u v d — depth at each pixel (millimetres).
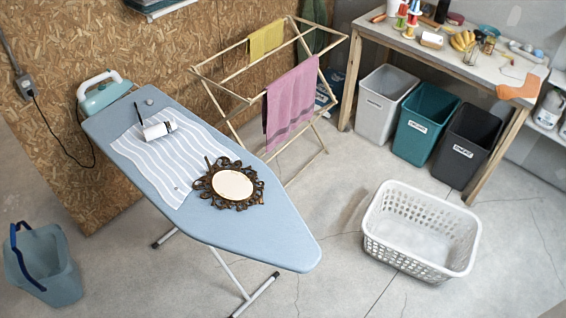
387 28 1947
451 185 2258
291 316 1685
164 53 1766
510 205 2158
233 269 1863
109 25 1439
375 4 2519
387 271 1858
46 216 2039
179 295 1743
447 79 2462
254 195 1133
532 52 1832
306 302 1738
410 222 2051
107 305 1672
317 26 1915
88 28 1367
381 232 2030
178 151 1270
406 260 1719
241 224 1066
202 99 2173
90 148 1684
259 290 1757
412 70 2632
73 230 1981
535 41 1862
